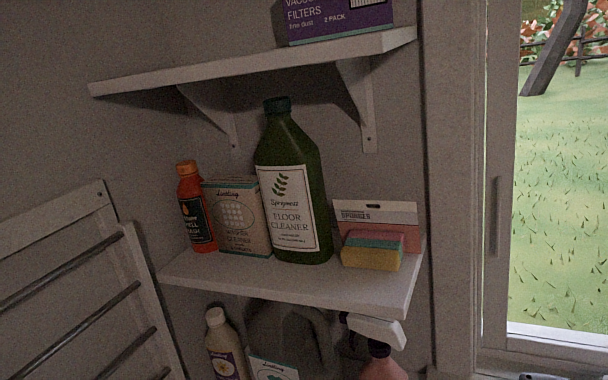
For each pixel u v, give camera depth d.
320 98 0.625
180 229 0.738
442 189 0.585
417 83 0.555
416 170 0.608
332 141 0.647
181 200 0.667
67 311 0.542
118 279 0.614
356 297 0.517
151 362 0.680
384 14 0.476
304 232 0.584
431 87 0.533
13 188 0.477
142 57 0.650
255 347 0.683
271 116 0.539
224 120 0.701
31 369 0.456
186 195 0.659
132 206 0.637
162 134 0.693
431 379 0.720
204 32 0.662
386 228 0.585
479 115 0.580
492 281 0.686
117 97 0.608
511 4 0.514
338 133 0.637
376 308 0.498
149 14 0.661
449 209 0.594
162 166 0.694
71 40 0.539
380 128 0.605
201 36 0.668
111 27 0.596
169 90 0.706
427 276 0.678
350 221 0.606
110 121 0.597
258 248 0.650
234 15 0.627
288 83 0.637
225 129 0.704
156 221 0.684
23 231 0.471
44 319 0.514
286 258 0.622
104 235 0.579
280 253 0.625
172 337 0.724
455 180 0.572
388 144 0.610
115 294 0.611
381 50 0.368
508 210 0.624
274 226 0.607
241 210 0.632
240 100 0.688
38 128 0.502
